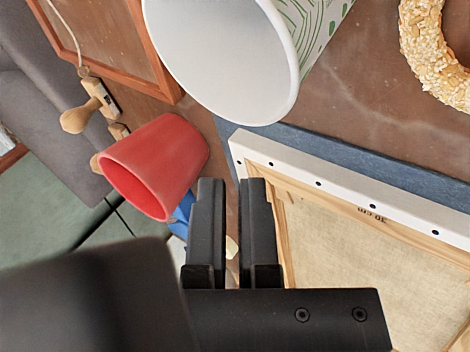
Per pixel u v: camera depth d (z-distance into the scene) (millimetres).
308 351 113
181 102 436
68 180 1423
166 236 3493
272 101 187
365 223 348
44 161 1383
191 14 193
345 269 472
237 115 192
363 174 332
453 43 214
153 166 409
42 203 2359
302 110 326
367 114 287
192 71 199
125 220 2973
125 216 2957
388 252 391
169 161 422
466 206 289
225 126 409
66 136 1338
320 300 123
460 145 259
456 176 280
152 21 178
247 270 138
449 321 420
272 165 368
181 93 409
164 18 182
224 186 168
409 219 307
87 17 395
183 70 197
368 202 322
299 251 521
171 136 434
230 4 208
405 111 265
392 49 238
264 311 120
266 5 130
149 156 412
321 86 294
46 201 2377
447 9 204
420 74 221
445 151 270
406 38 213
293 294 124
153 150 417
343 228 411
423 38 206
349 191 327
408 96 256
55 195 2414
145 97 479
